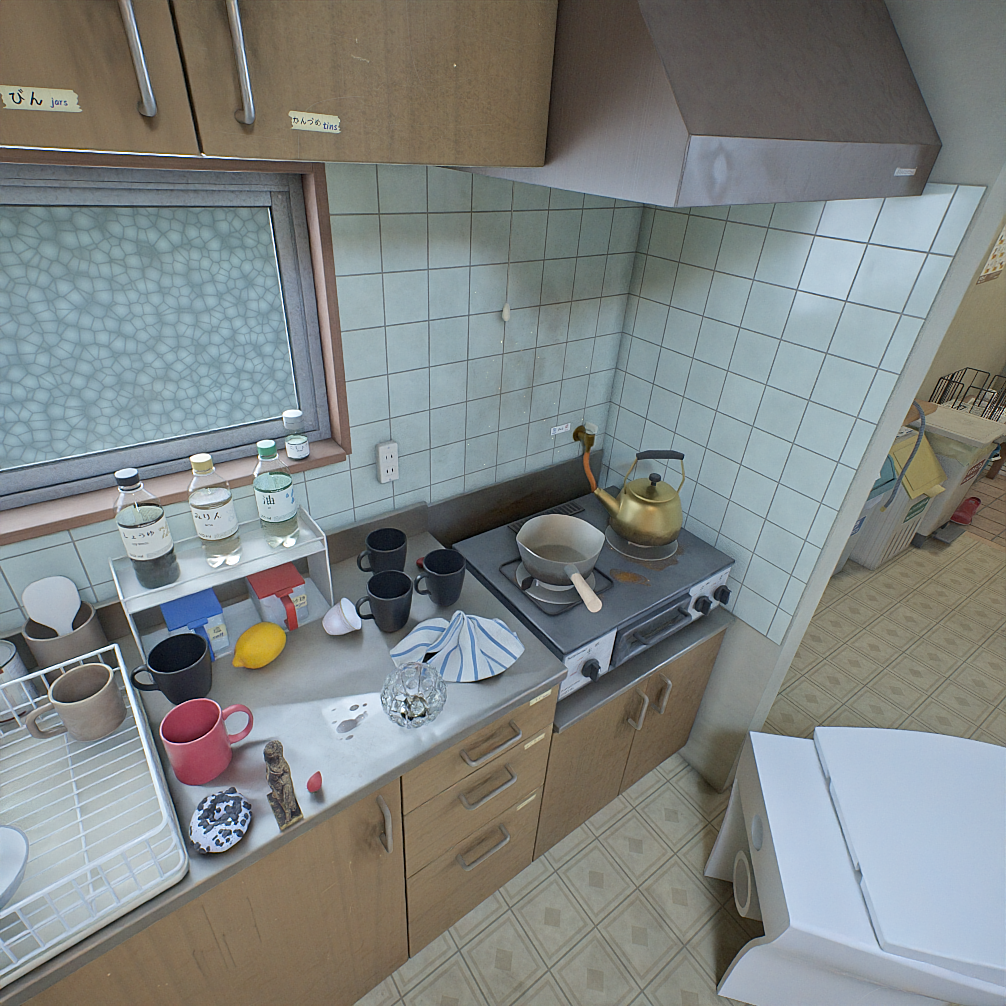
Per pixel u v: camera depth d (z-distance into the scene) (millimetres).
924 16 956
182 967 874
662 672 1457
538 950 1447
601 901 1543
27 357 940
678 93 651
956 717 2119
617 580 1374
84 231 910
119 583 1026
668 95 651
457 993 1370
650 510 1395
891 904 1072
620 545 1489
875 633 2452
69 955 729
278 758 800
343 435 1242
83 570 1065
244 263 1054
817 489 1288
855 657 2330
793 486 1331
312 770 936
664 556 1460
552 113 788
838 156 819
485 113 737
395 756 963
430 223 1143
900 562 2883
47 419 992
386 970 1295
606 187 750
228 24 560
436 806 1100
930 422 2821
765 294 1262
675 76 655
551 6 727
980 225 983
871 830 1179
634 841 1675
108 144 548
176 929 828
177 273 1002
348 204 1040
